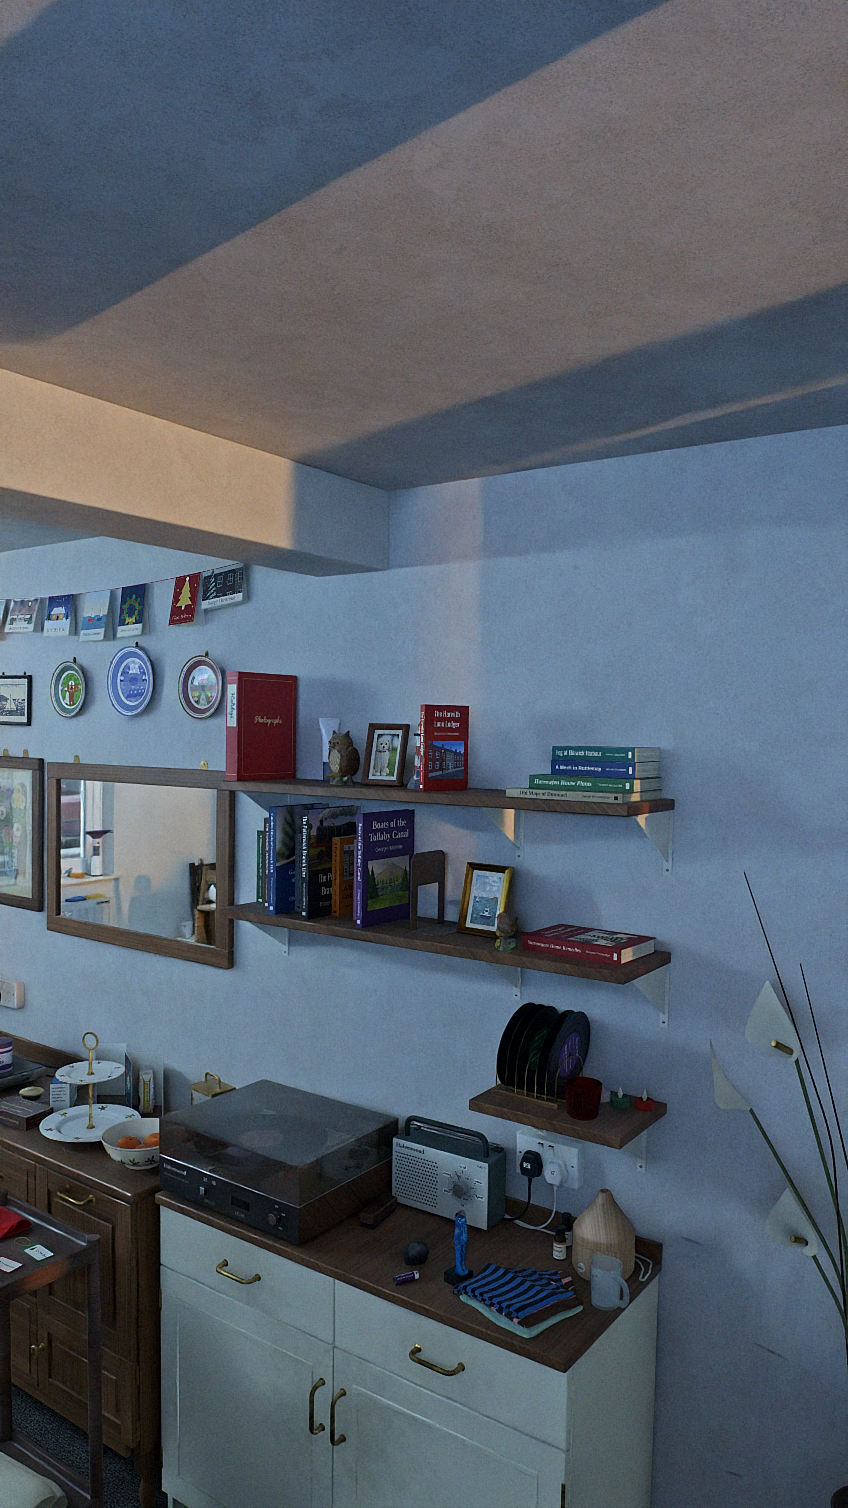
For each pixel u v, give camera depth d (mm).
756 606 1894
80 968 3076
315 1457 2017
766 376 1564
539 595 2157
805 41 791
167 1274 2266
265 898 2395
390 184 1025
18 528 2886
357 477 2254
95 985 3035
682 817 1981
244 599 2644
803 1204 1708
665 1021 2000
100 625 2946
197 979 2777
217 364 1553
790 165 972
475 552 2248
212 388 1666
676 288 1258
